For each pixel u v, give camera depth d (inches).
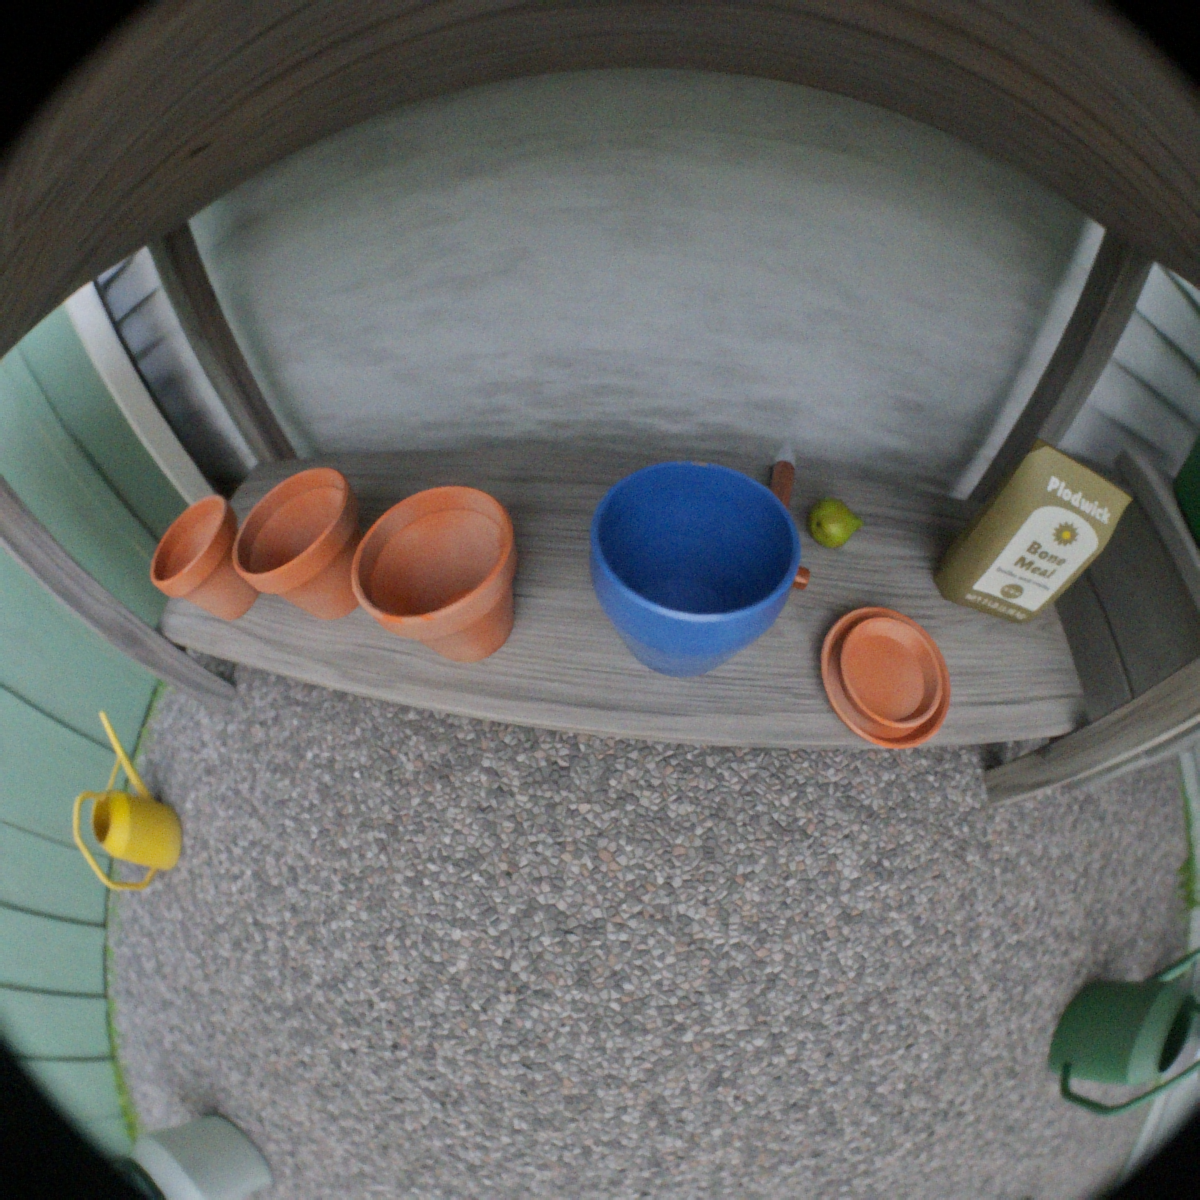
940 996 13.22
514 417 29.29
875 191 13.36
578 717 15.68
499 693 16.16
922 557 19.83
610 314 22.23
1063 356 13.72
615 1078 12.59
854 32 2.66
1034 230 11.08
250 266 16.81
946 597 18.10
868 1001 14.02
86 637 15.53
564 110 11.95
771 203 15.35
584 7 3.11
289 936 15.16
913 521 21.25
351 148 12.04
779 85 9.74
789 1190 6.63
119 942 9.96
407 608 15.61
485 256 19.14
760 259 18.22
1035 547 13.37
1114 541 17.11
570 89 10.97
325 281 19.28
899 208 13.69
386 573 14.67
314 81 3.30
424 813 20.36
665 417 28.34
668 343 23.40
